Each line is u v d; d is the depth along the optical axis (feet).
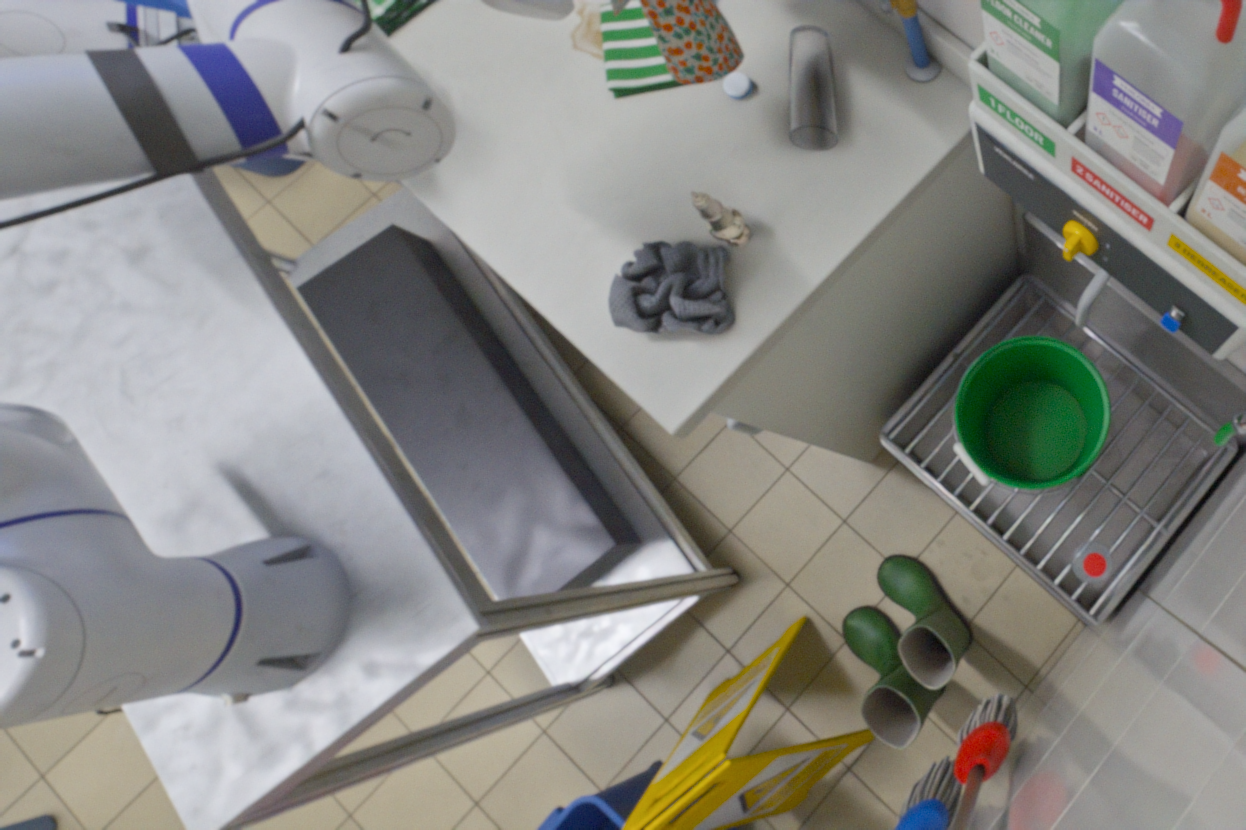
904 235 3.558
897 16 3.314
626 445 5.959
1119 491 4.770
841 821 5.339
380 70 1.900
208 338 3.361
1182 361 4.376
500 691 5.519
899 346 4.603
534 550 4.973
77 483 2.577
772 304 3.146
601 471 5.427
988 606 5.699
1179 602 3.529
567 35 3.441
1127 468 5.588
